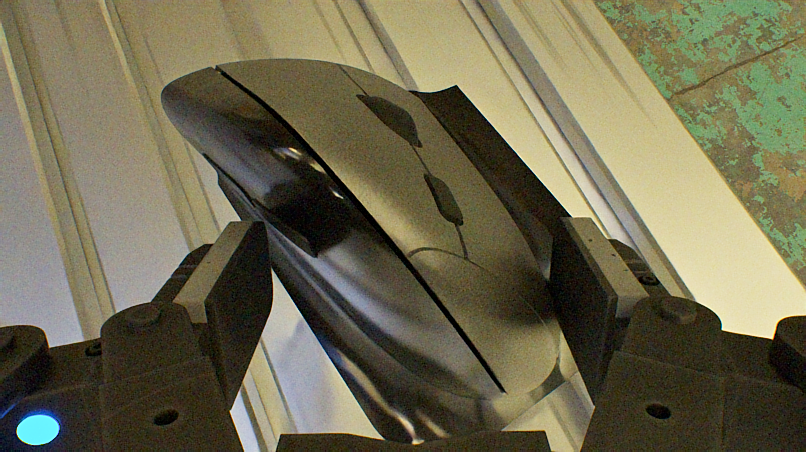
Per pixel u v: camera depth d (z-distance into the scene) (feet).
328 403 0.521
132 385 0.221
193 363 0.234
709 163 0.554
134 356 0.266
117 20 0.711
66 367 0.286
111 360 0.263
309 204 0.321
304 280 0.512
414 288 0.337
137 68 0.695
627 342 0.272
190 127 0.396
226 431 0.199
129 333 0.283
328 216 0.320
